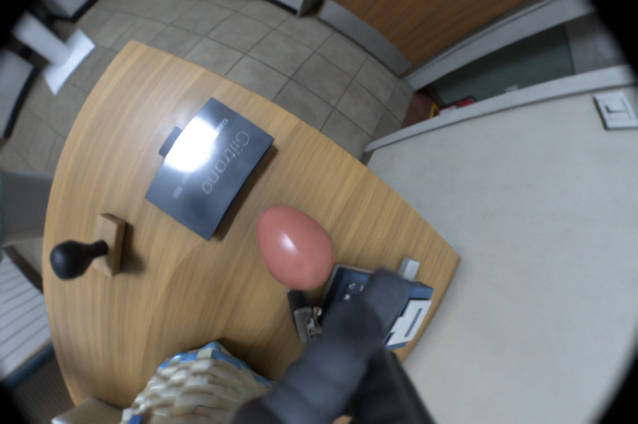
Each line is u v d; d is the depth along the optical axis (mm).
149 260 119
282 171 155
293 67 806
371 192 190
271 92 792
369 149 962
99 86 71
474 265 268
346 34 858
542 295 121
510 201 233
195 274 137
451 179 408
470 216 319
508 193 241
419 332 284
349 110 957
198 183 117
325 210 173
